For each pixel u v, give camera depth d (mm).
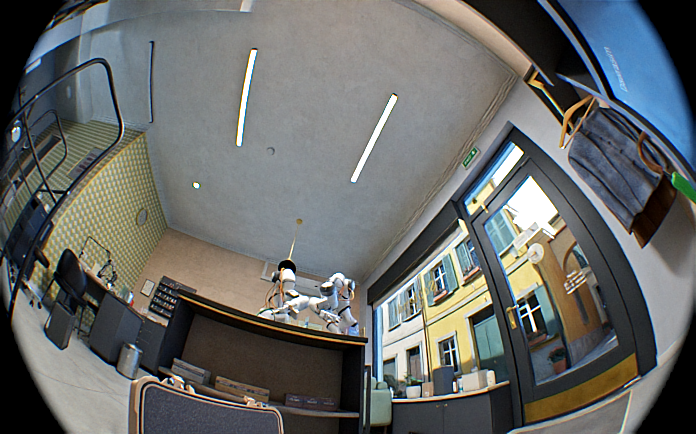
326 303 1198
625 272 534
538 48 206
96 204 1506
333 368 993
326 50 1809
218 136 2473
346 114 2304
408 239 3346
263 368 864
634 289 425
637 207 377
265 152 2659
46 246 586
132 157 2094
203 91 2024
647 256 348
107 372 643
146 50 1437
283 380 859
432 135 2410
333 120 2359
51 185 836
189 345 769
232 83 2003
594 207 887
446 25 1498
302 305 1336
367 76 1994
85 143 1488
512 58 1307
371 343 3541
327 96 2163
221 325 921
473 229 2210
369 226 3527
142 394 194
